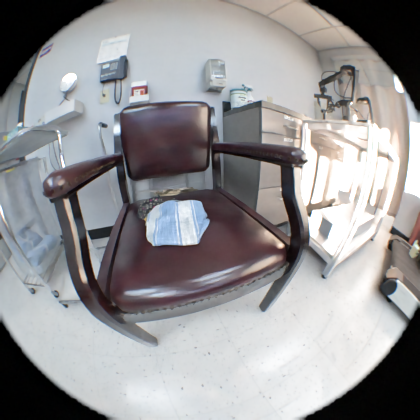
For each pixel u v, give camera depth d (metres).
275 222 0.948
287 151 0.287
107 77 0.504
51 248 0.548
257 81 0.864
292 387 0.131
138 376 0.214
